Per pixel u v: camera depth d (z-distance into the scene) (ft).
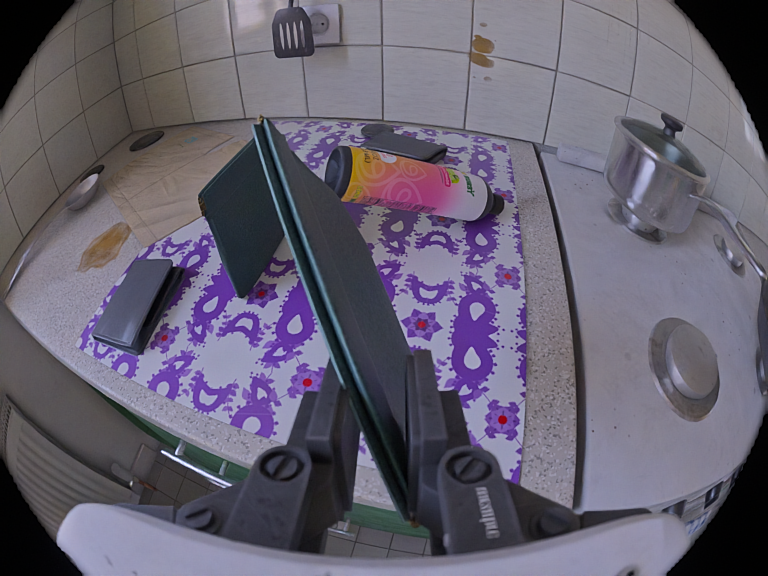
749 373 0.752
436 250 1.244
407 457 0.295
